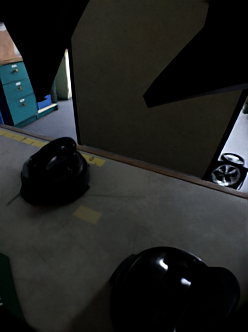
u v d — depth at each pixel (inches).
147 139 53.71
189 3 29.25
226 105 39.14
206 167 51.44
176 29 33.71
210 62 3.22
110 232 6.26
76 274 5.00
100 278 4.97
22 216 6.50
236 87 3.16
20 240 5.70
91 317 4.09
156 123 49.36
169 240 6.12
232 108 38.94
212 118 42.37
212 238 6.21
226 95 37.83
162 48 37.24
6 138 11.16
